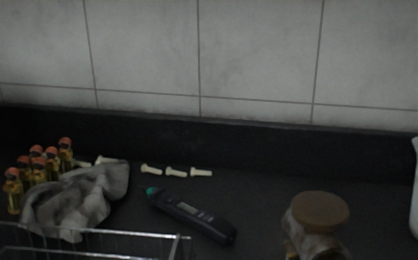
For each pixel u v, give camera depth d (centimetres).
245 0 75.1
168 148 88.9
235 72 81.2
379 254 68.2
